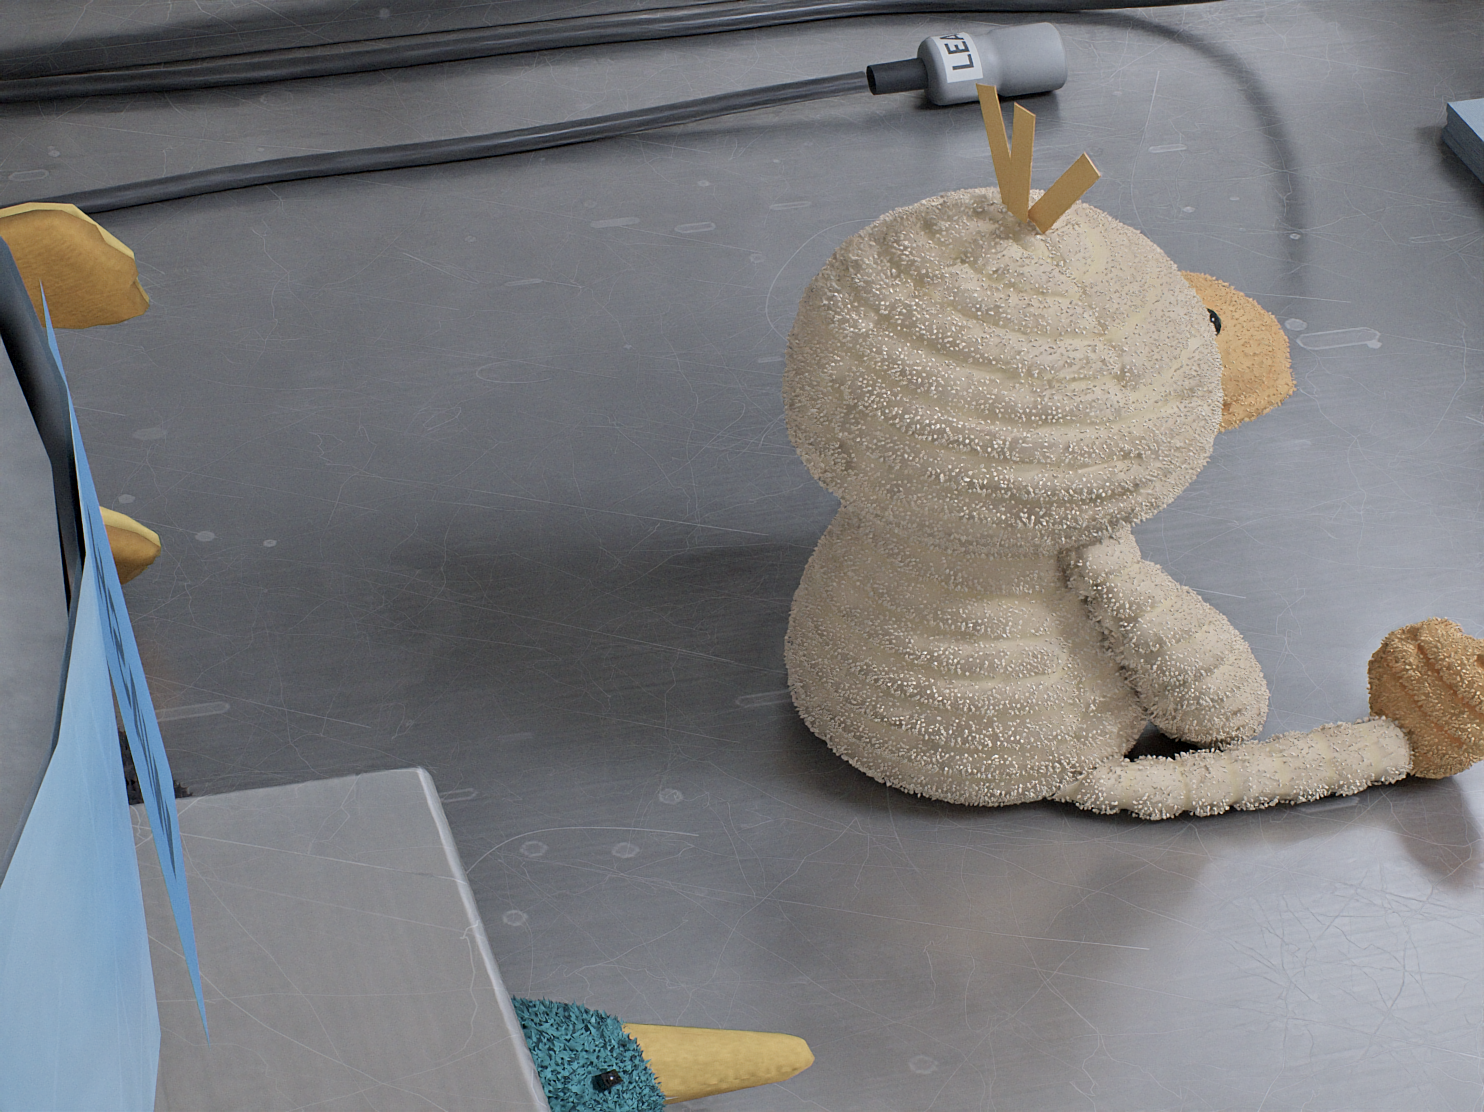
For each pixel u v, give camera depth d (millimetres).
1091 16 1221
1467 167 1152
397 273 1095
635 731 935
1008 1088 840
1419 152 1158
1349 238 1119
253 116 1163
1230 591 983
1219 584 985
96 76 1168
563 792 917
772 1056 805
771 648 962
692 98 1175
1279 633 970
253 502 1007
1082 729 893
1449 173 1149
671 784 920
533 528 1000
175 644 959
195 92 1174
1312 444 1035
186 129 1157
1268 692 919
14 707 189
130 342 1065
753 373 1058
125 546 940
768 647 962
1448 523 1008
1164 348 820
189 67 1173
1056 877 895
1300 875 897
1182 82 1189
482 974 425
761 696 947
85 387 1047
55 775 178
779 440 1033
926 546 866
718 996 862
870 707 892
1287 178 1145
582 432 1034
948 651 876
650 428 1036
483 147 1140
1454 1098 838
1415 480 1023
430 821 446
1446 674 907
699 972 868
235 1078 412
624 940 876
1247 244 1115
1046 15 1221
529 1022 788
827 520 1004
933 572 866
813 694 911
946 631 877
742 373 1058
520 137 1143
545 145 1147
